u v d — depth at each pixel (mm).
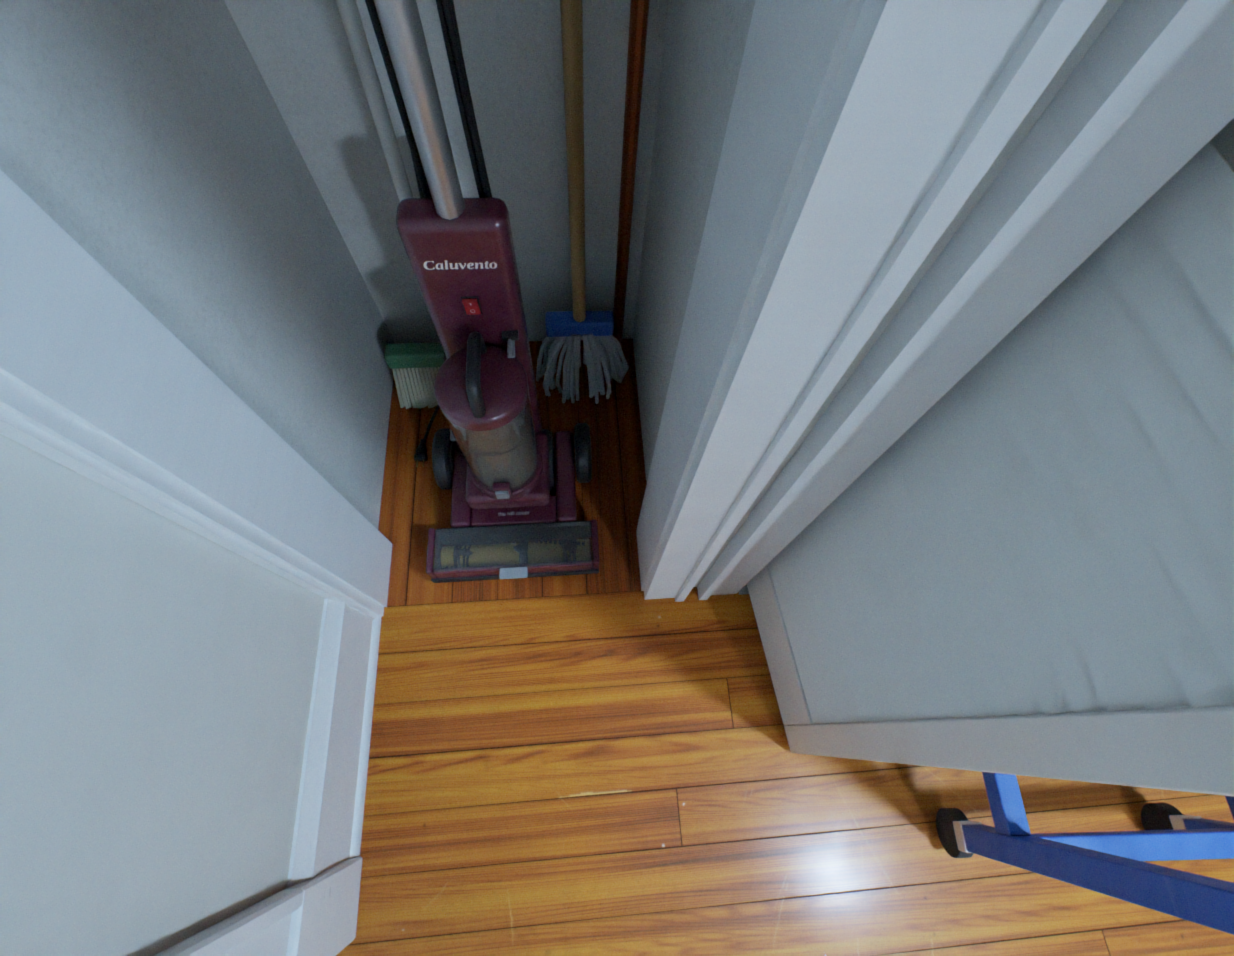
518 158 929
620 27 767
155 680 545
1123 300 354
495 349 799
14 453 418
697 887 949
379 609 1075
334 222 1012
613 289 1221
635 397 1314
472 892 930
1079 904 968
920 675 616
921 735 612
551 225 1056
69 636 456
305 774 810
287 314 830
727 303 416
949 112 247
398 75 493
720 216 424
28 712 420
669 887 947
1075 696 419
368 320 1160
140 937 513
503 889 934
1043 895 970
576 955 905
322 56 772
